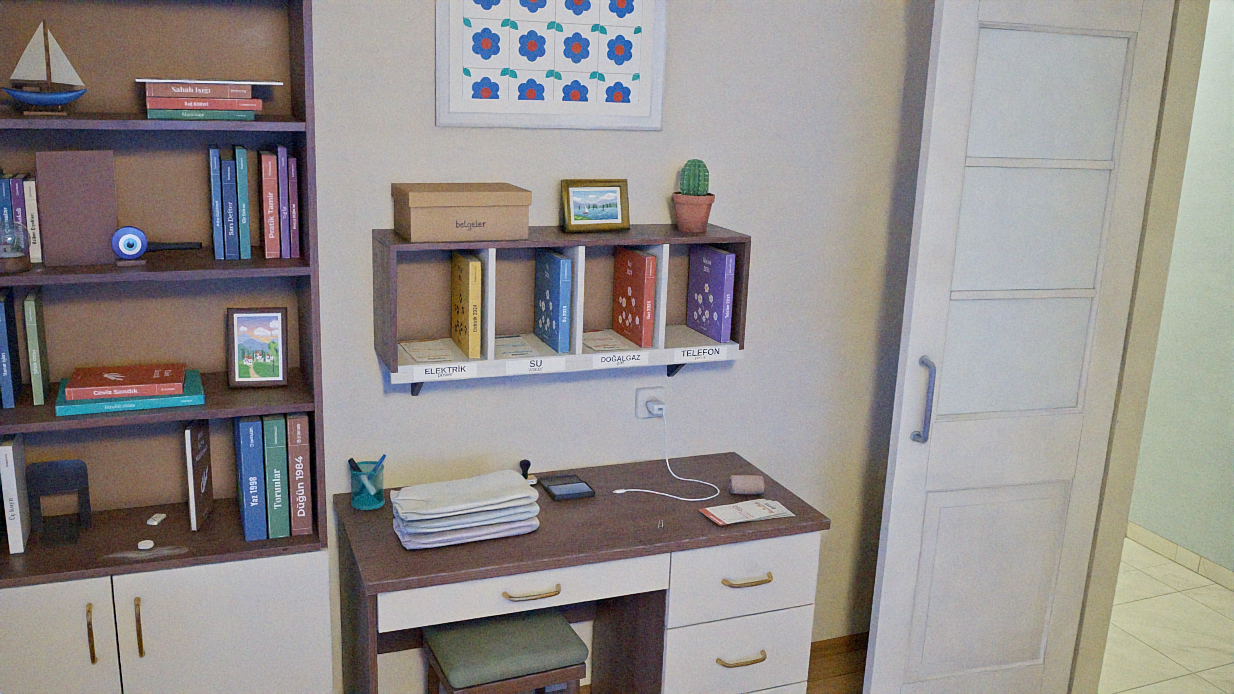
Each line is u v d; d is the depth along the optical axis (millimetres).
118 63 2292
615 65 2734
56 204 2131
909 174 3167
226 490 2603
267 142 2447
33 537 2344
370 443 2739
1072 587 3022
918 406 2723
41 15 2215
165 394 2267
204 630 2336
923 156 2577
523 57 2639
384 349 2536
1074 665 3164
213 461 2574
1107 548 3084
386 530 2512
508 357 2584
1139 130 2708
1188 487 4223
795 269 3096
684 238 2671
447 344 2682
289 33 2402
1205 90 4046
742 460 3070
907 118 3117
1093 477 2944
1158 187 2819
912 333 2665
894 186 3157
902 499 2781
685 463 3028
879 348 3279
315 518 2462
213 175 2250
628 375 2974
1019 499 2897
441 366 2511
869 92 3048
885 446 3381
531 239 2542
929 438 2757
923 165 2579
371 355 2685
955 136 2564
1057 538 2975
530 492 2492
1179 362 4231
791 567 2696
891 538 2801
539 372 2610
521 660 2565
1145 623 3786
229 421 2566
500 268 2753
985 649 2992
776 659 2751
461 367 2530
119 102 2311
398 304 2675
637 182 2845
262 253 2392
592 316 2884
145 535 2381
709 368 3067
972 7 2493
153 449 2514
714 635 2656
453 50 2571
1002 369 2789
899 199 3175
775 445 3219
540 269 2734
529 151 2713
